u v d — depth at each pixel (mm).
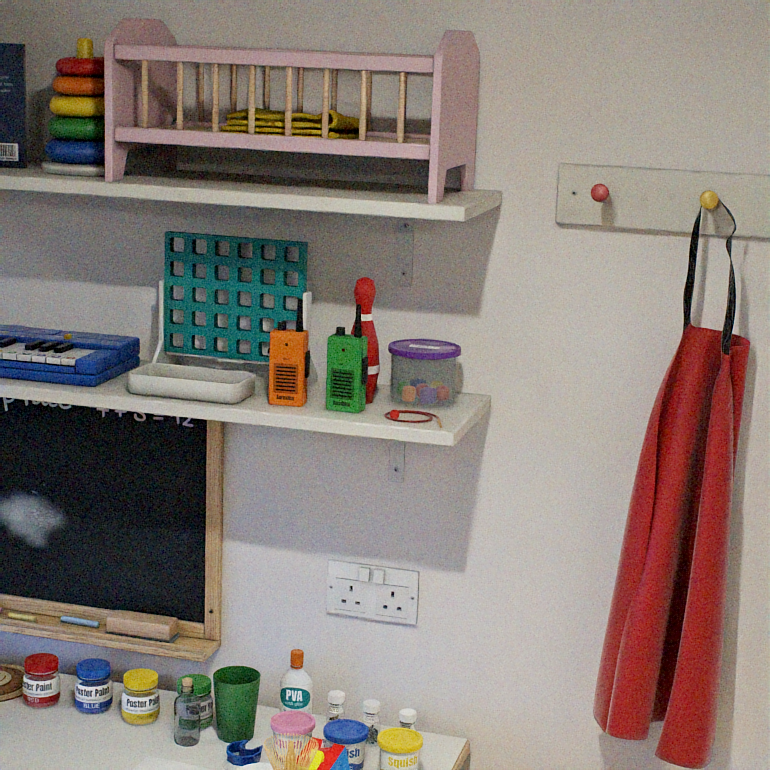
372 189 2125
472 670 2348
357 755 2212
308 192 2053
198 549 2424
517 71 2140
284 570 2401
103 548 2472
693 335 2098
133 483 2432
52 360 2209
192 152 2298
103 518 2460
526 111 2148
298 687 2331
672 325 2153
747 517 2181
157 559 2449
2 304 2442
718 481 2097
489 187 2185
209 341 2272
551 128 2143
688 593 2134
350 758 2207
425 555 2330
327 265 2277
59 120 2157
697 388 2107
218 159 2289
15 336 2306
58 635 2453
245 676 2337
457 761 2278
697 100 2081
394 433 2046
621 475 2219
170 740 2305
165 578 2452
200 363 2367
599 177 2121
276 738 2235
